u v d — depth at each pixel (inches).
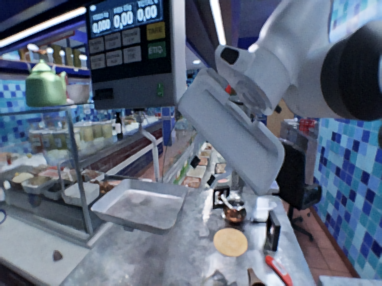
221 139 10.67
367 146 56.07
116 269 28.05
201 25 36.80
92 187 39.55
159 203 28.71
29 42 37.48
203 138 11.33
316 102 9.17
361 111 7.04
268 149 9.76
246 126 10.25
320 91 8.57
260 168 9.84
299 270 25.93
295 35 8.80
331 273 62.01
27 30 30.15
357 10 60.55
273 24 9.42
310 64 9.26
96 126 46.96
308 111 10.36
